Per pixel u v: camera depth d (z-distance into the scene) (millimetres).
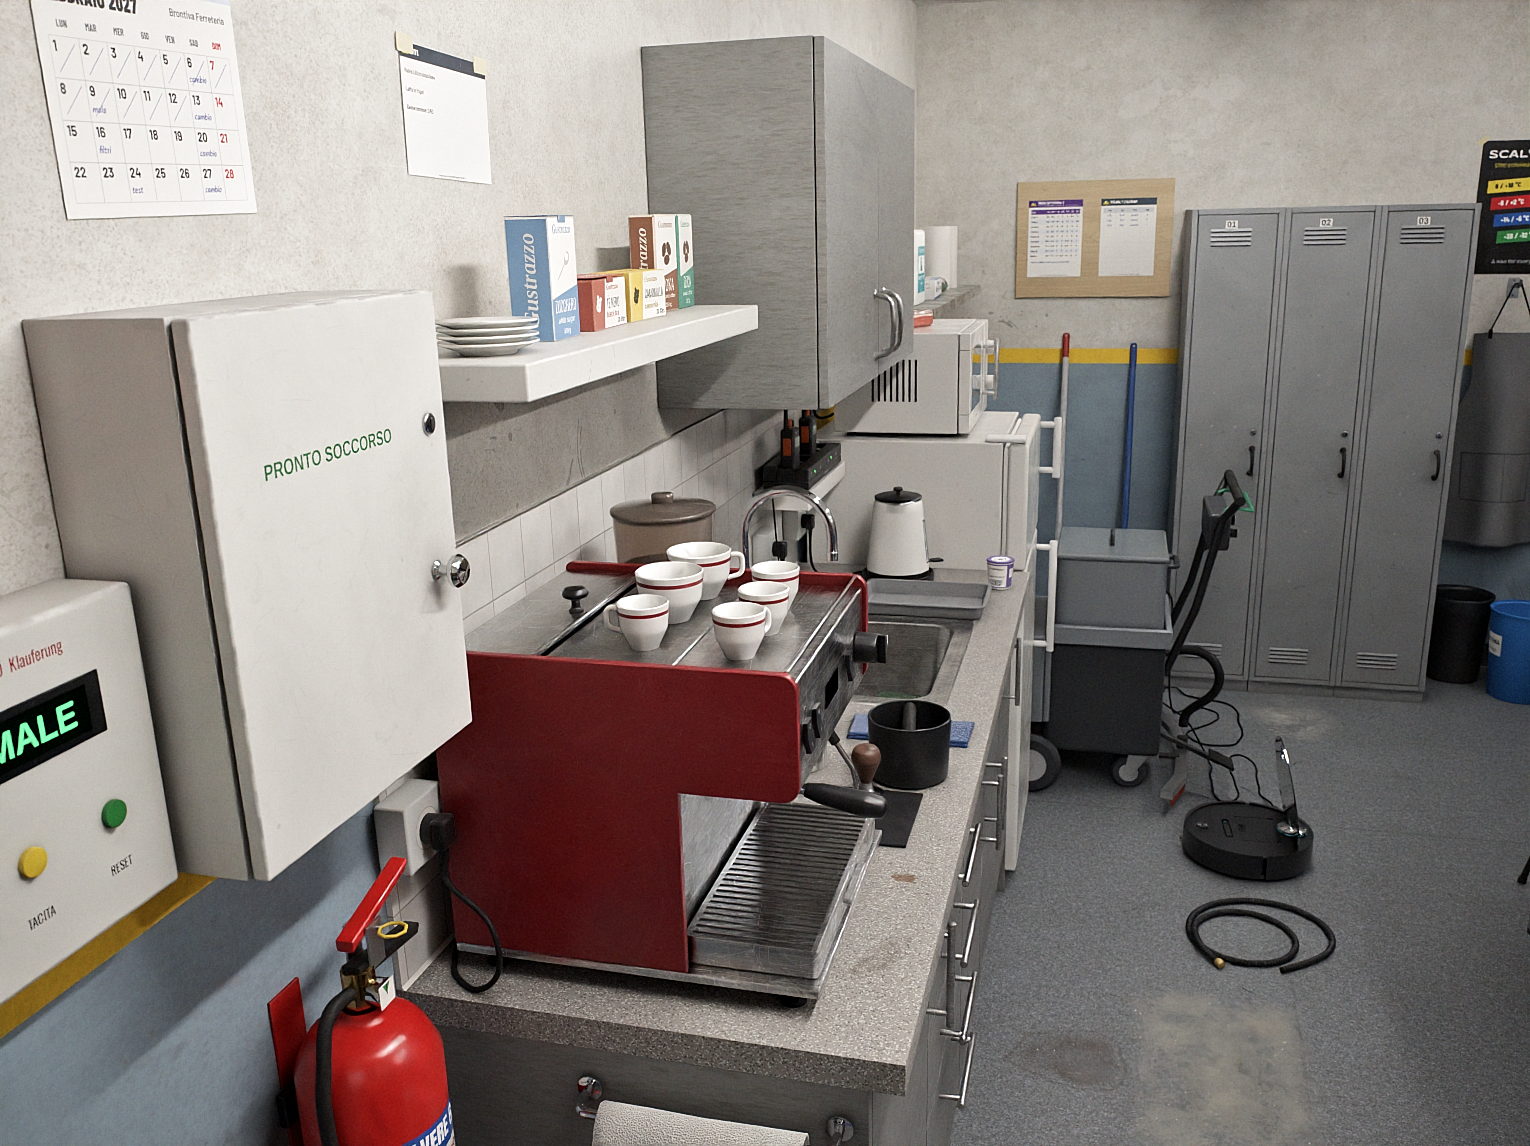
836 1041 1415
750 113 2142
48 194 978
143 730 1002
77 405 964
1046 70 4910
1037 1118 2606
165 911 1141
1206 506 3927
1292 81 4697
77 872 942
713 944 1484
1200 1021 2902
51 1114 1022
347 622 1135
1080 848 3715
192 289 1138
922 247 3992
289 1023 1322
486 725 1462
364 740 1170
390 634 1205
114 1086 1089
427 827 1467
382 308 1165
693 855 1537
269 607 1027
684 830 1498
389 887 1312
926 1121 1945
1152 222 4943
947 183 5120
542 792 1466
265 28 1217
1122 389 5154
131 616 984
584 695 1417
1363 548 4616
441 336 1419
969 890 2467
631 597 1506
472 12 1602
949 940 1797
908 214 2995
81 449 974
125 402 952
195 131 1129
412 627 1243
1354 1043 2807
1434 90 4583
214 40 1147
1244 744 4402
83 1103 1055
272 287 1247
